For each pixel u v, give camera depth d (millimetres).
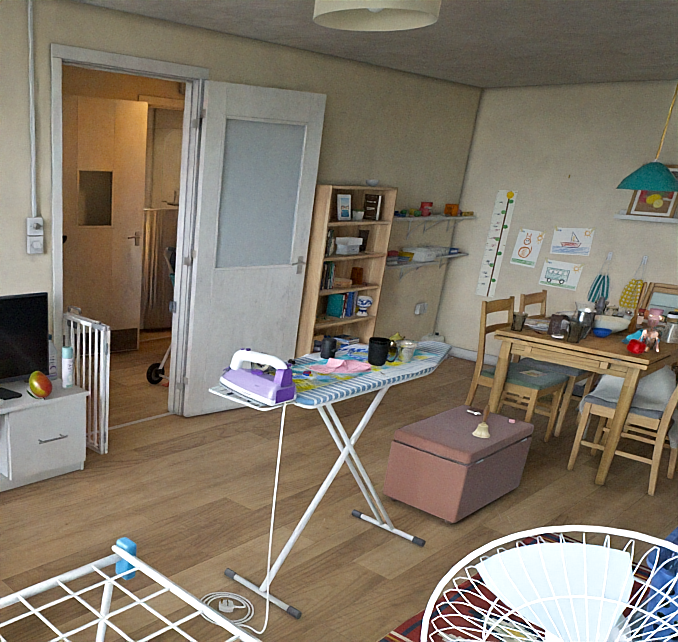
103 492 3575
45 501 3454
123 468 3864
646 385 4025
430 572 2990
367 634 2570
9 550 3011
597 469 4142
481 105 5935
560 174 5595
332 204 5039
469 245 6260
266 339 4811
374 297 5352
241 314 4614
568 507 3643
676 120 4971
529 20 3315
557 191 5637
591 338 4028
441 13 3254
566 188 5584
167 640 2489
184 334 4513
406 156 5499
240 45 4080
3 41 3186
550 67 4667
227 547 3113
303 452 4195
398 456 3507
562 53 4134
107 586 1293
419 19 2033
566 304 5762
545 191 5703
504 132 5843
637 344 3665
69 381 3667
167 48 3764
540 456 4298
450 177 6015
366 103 4982
